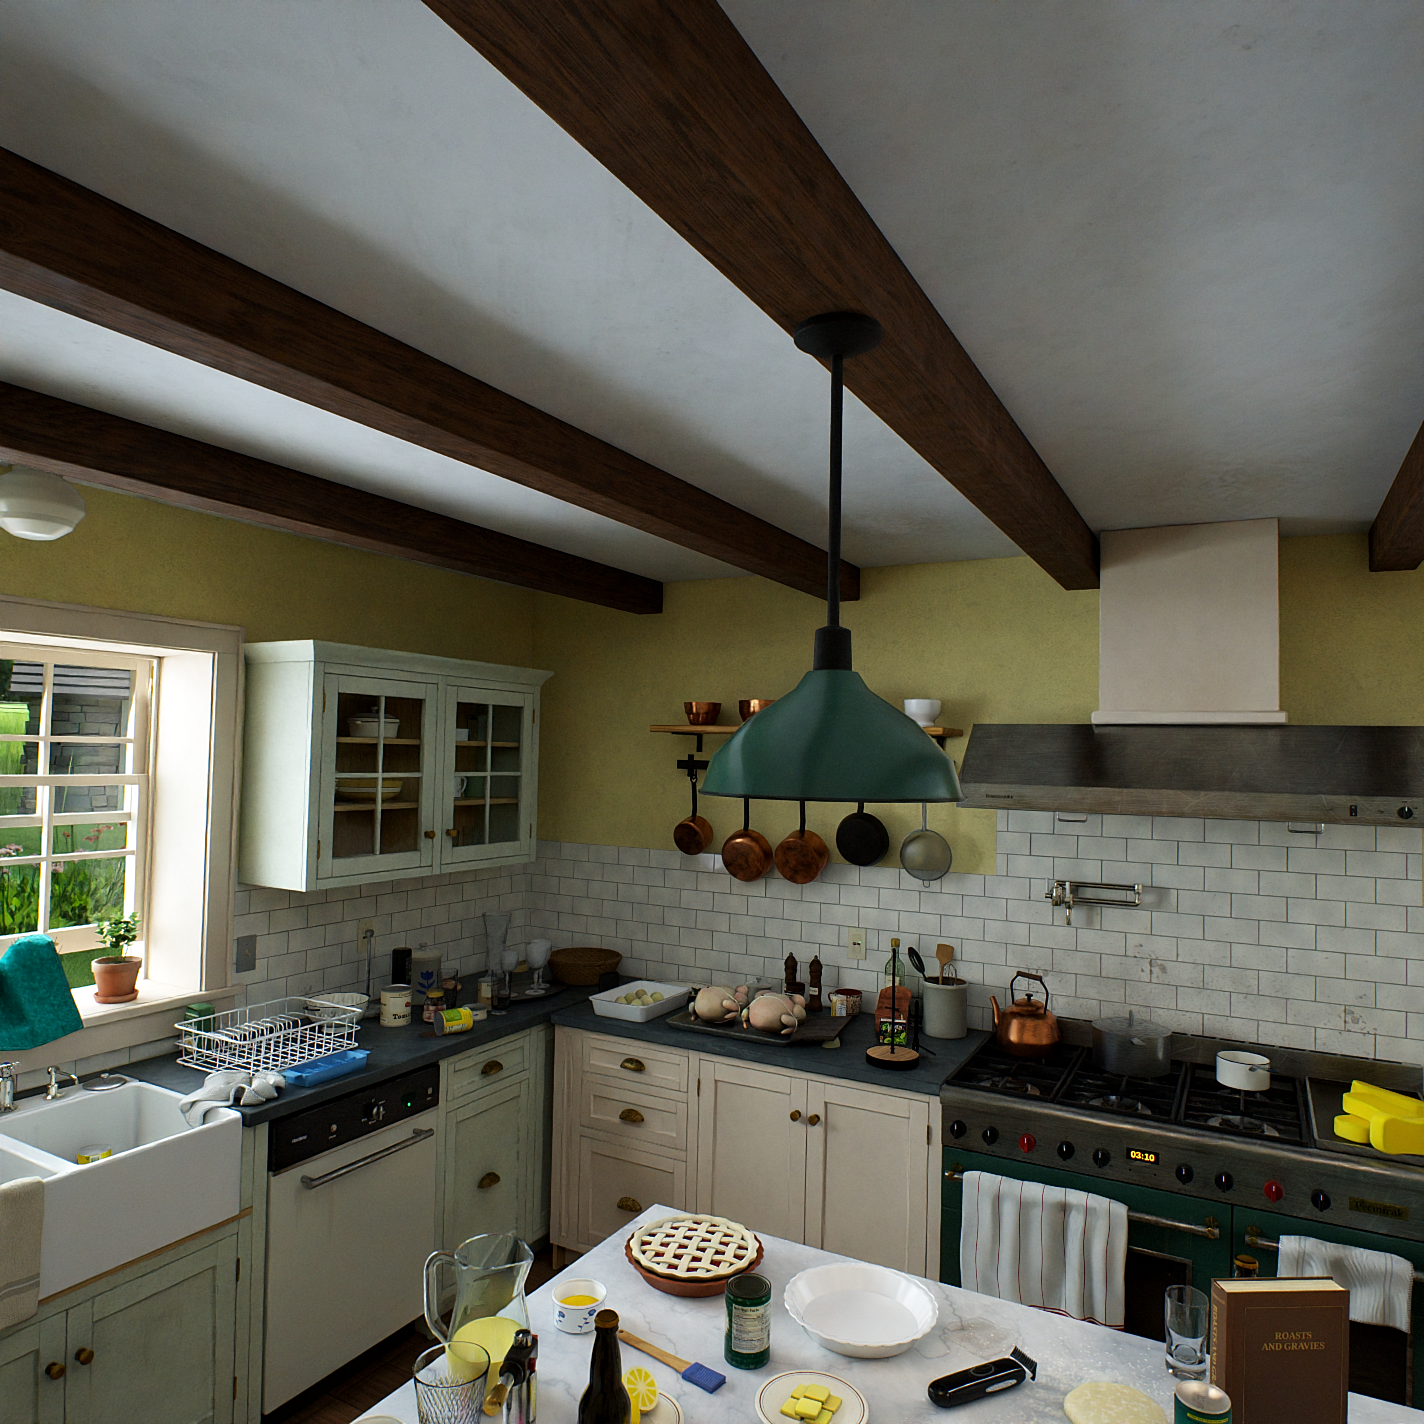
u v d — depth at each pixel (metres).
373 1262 2.844
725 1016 3.327
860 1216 2.961
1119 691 2.969
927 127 1.098
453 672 3.538
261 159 1.183
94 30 0.965
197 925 3.047
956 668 3.514
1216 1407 1.145
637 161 0.958
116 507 2.807
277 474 2.490
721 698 3.966
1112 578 2.993
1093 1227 2.547
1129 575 2.970
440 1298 3.092
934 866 3.395
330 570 3.467
